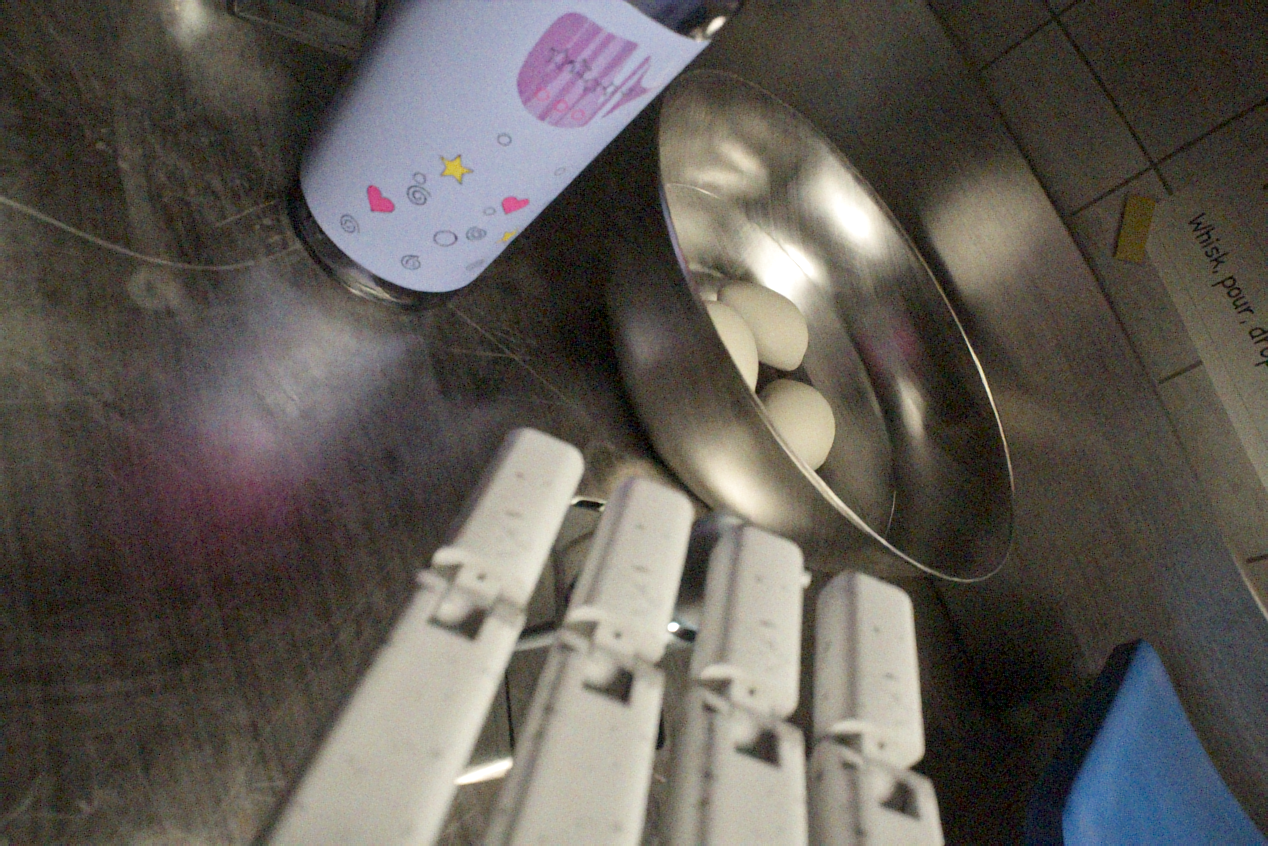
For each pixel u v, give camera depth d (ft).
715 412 0.728
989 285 1.264
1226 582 1.047
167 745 0.479
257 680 0.543
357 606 0.622
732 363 0.671
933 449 1.179
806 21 1.447
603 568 0.336
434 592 0.293
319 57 0.874
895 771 0.316
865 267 1.274
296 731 0.546
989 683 1.311
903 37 1.322
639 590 0.333
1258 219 1.059
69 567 0.483
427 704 0.251
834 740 0.338
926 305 1.249
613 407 0.965
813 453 1.014
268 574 0.584
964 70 1.256
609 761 0.260
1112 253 1.210
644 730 0.278
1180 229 1.130
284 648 0.567
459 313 0.850
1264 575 1.088
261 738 0.526
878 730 0.326
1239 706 1.047
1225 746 1.062
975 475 1.102
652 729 0.283
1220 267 1.096
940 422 1.197
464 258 0.728
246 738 0.518
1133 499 1.136
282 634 0.571
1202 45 1.090
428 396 0.768
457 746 0.244
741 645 0.331
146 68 0.694
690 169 1.110
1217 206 1.091
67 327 0.548
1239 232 1.075
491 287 0.906
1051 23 1.230
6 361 0.506
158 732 0.478
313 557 0.615
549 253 1.016
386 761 0.228
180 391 0.596
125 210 0.622
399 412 0.736
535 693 0.298
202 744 0.495
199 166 0.696
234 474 0.599
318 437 0.665
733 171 1.164
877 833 0.277
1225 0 1.075
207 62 0.752
